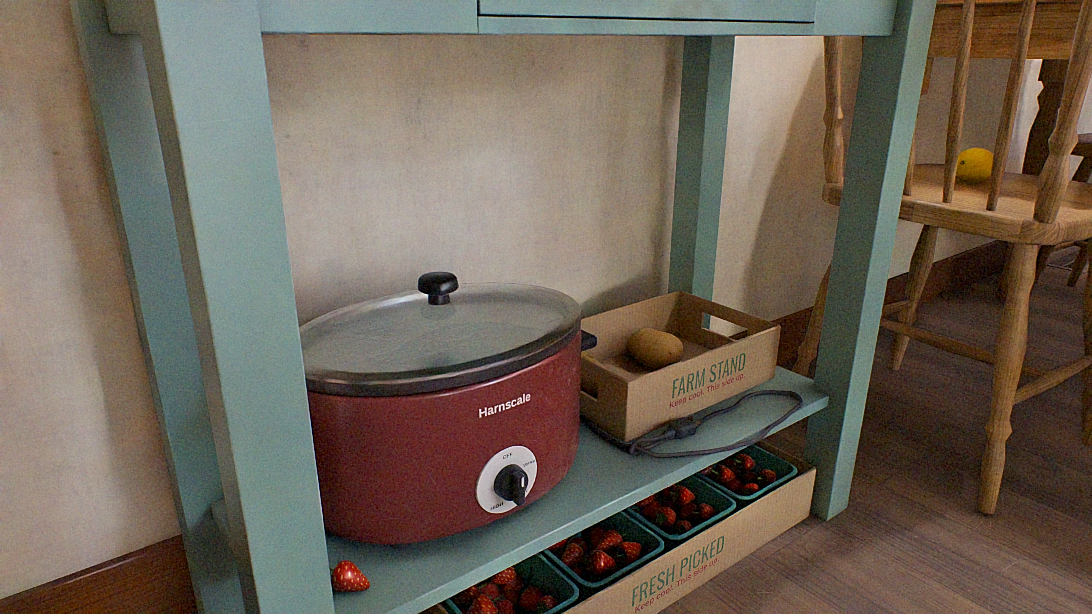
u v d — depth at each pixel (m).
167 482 0.860
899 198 0.943
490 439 0.704
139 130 0.654
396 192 0.936
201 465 0.776
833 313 1.003
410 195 0.949
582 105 1.081
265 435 0.495
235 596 0.845
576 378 0.798
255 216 0.450
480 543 0.732
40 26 0.669
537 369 0.719
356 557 0.713
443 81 0.932
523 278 1.105
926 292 1.961
